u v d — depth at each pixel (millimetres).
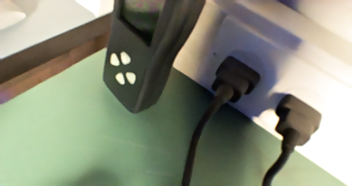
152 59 174
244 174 214
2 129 179
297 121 194
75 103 211
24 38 241
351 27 223
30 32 248
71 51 333
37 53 251
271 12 215
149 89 197
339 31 228
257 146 239
